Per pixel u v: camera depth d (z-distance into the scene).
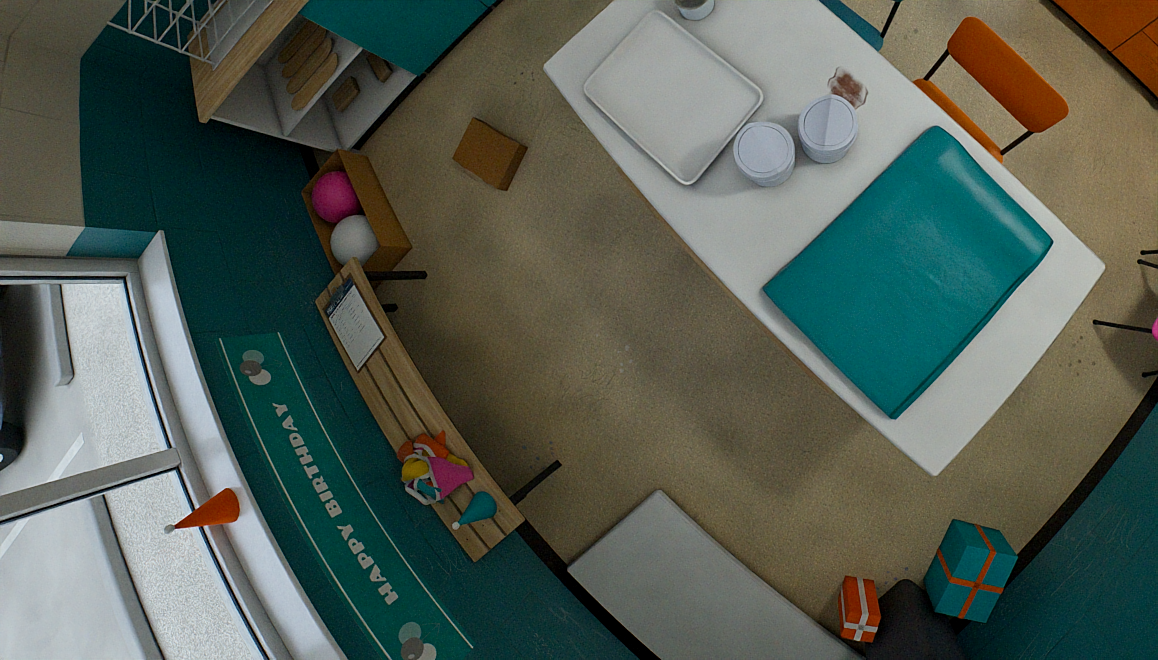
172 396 0.729
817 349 1.024
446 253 1.768
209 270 0.997
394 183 1.862
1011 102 1.279
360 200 1.643
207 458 0.687
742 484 1.507
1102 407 1.563
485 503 1.100
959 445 0.943
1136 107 1.964
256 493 0.702
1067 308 1.038
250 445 0.776
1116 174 1.870
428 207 1.830
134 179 0.892
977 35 1.220
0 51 0.610
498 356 1.639
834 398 1.618
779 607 1.279
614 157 1.172
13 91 0.615
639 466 1.520
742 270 1.082
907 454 0.946
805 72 1.234
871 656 1.074
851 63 1.241
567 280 1.750
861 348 1.002
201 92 1.105
